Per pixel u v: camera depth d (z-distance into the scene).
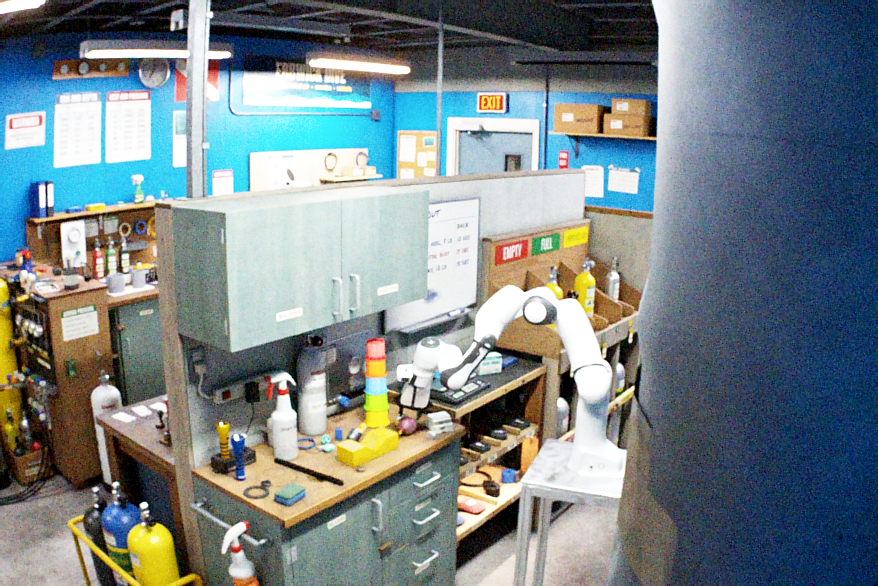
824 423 0.140
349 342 3.032
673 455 0.197
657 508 0.207
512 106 7.003
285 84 6.592
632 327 4.291
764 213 0.154
